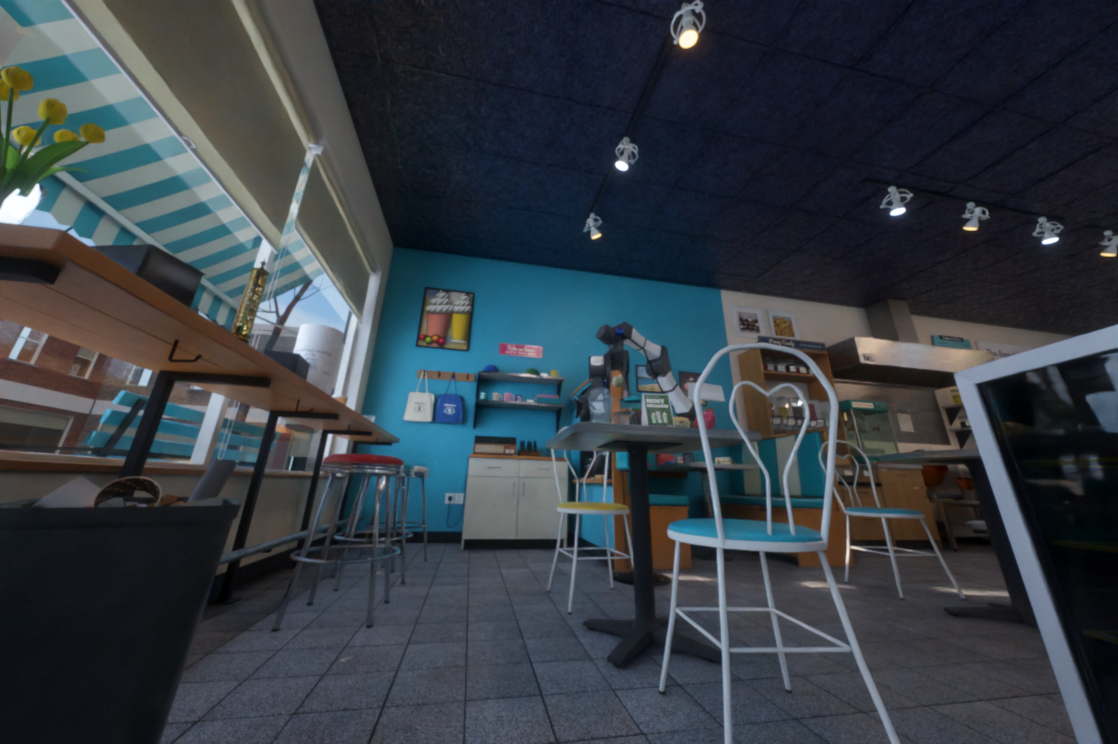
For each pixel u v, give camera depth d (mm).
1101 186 3368
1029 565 841
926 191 3474
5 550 506
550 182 3481
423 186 3570
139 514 585
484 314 4441
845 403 4553
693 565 2853
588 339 4608
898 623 1687
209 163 1641
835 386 5122
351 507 3554
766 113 2797
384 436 3065
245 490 1978
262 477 1936
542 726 903
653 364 1666
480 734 868
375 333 4068
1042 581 818
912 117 2797
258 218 2015
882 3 2152
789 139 2989
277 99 2095
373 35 2363
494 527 3317
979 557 3579
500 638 1411
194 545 622
